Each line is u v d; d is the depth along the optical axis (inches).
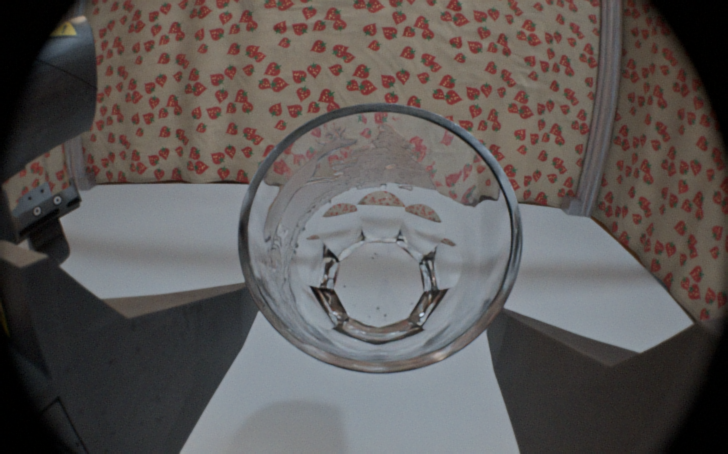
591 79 22.57
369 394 10.44
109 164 25.21
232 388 9.94
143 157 24.92
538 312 14.69
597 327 13.57
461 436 8.97
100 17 17.87
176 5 19.25
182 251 16.91
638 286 16.97
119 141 24.27
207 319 2.91
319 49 22.36
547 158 26.84
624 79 20.54
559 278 17.48
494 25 20.86
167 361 2.33
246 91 23.12
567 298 15.75
